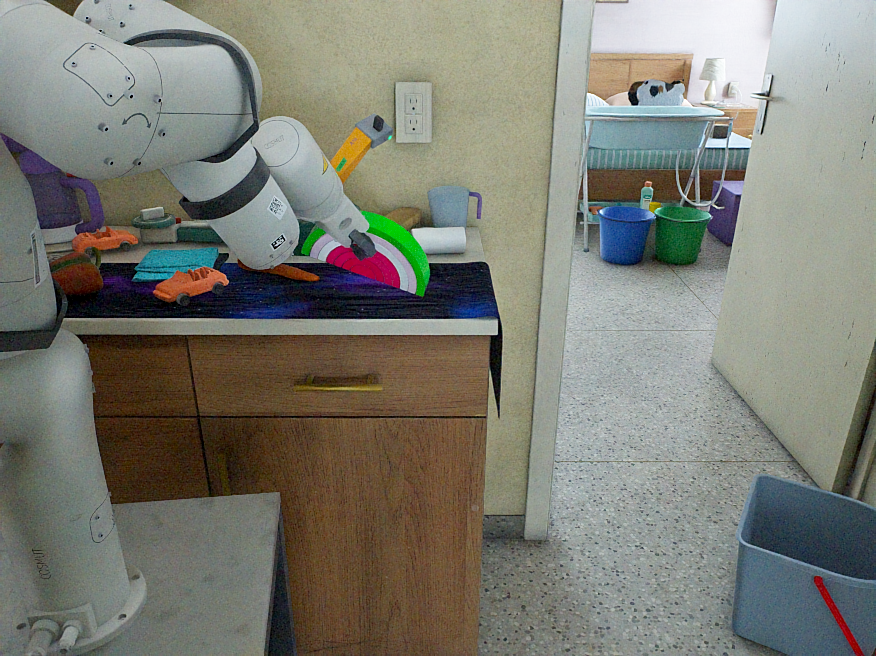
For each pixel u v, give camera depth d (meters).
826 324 2.057
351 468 1.206
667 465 2.213
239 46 0.516
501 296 1.618
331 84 1.425
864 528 1.635
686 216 4.055
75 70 0.393
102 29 0.501
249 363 1.121
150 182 1.505
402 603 1.334
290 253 0.790
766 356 2.404
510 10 1.371
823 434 2.079
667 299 3.475
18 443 0.617
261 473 1.209
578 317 3.268
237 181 0.665
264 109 1.444
